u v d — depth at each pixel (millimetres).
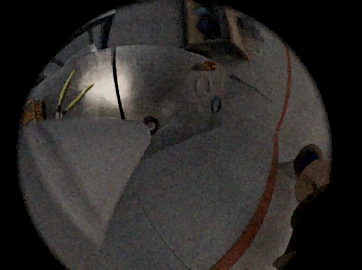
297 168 210
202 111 532
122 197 305
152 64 237
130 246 175
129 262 131
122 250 159
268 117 826
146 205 289
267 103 750
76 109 172
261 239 141
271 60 309
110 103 243
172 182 363
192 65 313
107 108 245
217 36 592
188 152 500
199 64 287
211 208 275
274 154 472
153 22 344
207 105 528
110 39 323
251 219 215
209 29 415
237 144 559
